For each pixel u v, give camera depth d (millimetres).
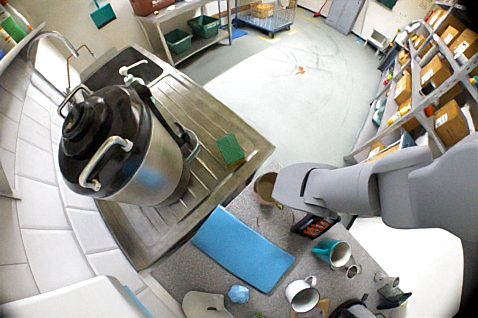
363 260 375
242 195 491
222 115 596
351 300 315
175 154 383
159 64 733
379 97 1552
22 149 209
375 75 1909
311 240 428
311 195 222
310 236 416
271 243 426
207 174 526
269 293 375
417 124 774
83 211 346
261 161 525
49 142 347
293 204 243
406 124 882
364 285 337
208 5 1761
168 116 612
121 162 200
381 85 1642
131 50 903
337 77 1839
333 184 179
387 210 99
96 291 122
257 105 1675
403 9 1091
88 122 183
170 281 398
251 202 483
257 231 451
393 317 233
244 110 1658
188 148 558
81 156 184
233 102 1700
